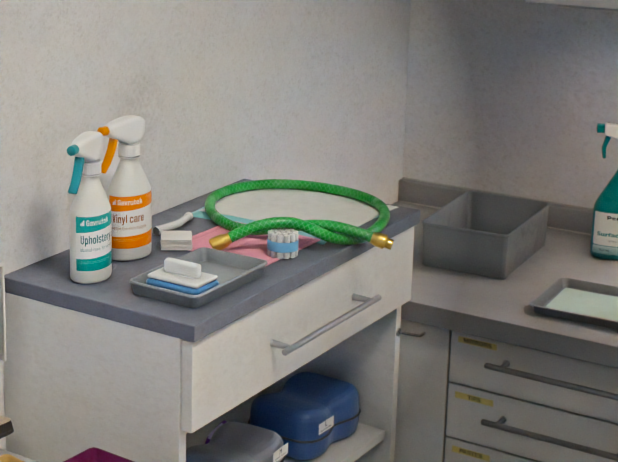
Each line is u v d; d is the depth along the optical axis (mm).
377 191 3237
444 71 3204
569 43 3016
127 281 2240
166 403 2118
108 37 2401
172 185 2610
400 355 2764
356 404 2642
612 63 2969
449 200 3238
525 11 3061
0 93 2215
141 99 2498
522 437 2640
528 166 3127
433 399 2739
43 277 2267
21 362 2289
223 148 2722
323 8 2931
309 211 2568
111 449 2206
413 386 2760
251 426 2533
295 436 2551
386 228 2475
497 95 3138
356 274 2431
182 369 2091
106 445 2211
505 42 3102
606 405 2527
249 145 2791
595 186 3043
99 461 2095
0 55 2202
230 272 2264
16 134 2258
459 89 3190
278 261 2315
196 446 2468
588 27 2984
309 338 2254
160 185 2581
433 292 2741
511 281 2790
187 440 2660
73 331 2205
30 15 2241
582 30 2993
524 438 2637
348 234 2357
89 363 2198
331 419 2572
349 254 2385
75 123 2367
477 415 2688
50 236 2362
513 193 3161
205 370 2108
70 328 2208
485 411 2676
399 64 3226
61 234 2383
